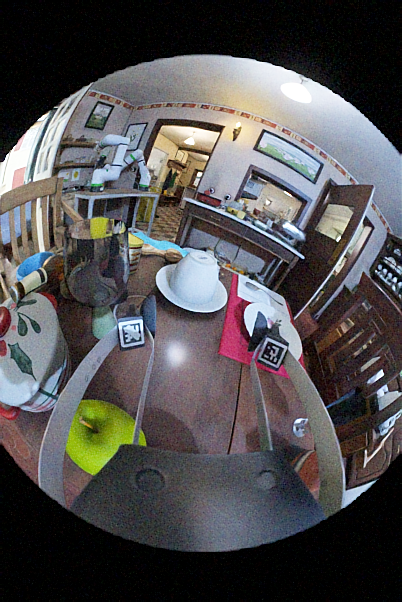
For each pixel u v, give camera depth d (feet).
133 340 0.325
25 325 0.270
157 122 3.512
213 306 1.166
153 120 3.408
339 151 2.013
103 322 0.652
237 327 1.159
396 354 0.426
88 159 3.537
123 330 0.307
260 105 1.861
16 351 0.198
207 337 1.001
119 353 0.698
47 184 0.719
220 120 3.278
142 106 2.577
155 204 5.945
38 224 2.656
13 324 0.221
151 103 2.487
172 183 15.418
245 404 0.724
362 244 4.603
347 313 1.201
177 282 1.097
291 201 15.319
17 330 0.230
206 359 0.874
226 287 1.560
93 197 2.978
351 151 1.424
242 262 7.351
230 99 1.977
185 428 0.544
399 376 1.384
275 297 1.765
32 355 0.249
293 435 0.605
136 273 1.217
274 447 0.537
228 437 0.557
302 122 1.787
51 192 0.868
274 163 4.174
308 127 1.886
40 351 0.282
